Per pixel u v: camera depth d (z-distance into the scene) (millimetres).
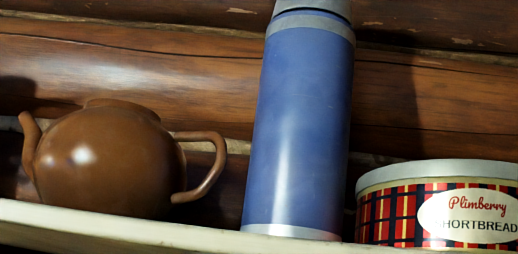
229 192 644
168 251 423
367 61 703
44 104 722
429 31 745
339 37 528
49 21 770
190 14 775
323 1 538
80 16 801
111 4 780
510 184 416
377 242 449
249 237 400
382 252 392
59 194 470
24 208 413
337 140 497
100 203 466
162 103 706
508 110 671
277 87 511
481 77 690
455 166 424
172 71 708
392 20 745
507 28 728
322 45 517
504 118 670
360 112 687
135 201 475
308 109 494
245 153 710
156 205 491
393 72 695
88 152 463
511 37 733
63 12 799
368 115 686
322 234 463
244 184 650
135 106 522
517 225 405
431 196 426
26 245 595
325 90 503
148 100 707
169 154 501
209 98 701
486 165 419
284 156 481
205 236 401
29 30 741
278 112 500
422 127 681
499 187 414
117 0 777
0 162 670
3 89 719
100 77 710
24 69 716
